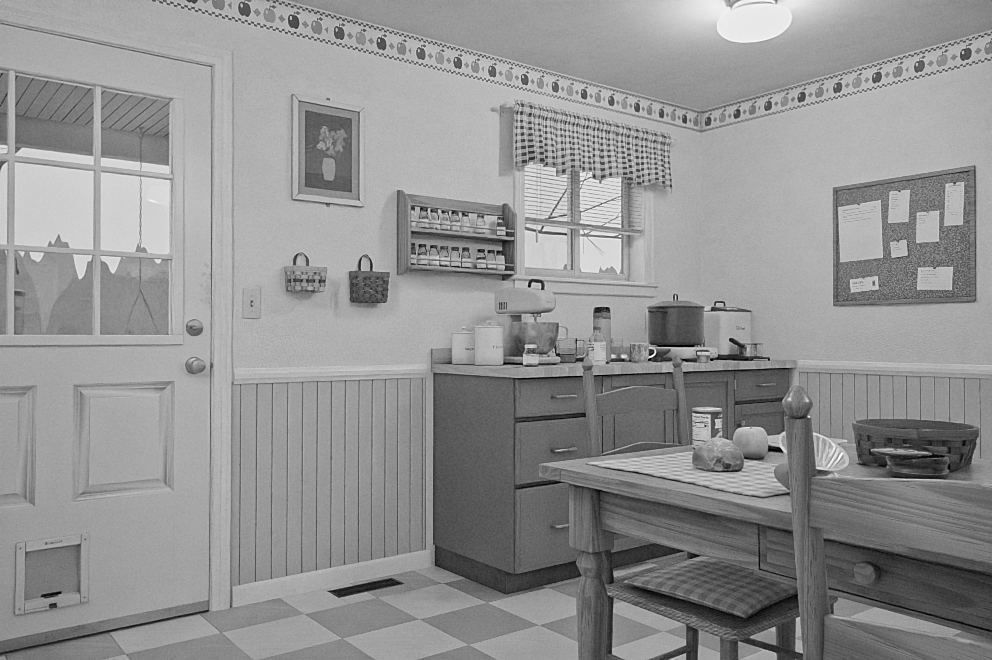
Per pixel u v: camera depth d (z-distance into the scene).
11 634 2.660
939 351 3.734
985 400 3.581
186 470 2.997
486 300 3.840
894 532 0.750
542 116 3.954
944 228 3.713
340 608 3.069
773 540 1.357
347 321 3.399
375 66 3.493
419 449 3.606
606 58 3.919
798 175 4.306
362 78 3.454
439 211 3.684
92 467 2.809
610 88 4.357
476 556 3.373
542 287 3.542
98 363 2.822
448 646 2.693
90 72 2.818
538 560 3.229
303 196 3.266
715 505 1.377
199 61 3.035
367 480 3.448
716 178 4.722
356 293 3.355
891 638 0.768
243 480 3.125
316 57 3.328
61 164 2.765
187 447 3.000
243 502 3.124
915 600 1.175
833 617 0.819
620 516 1.639
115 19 2.869
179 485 2.981
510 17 3.418
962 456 1.650
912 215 3.826
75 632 2.768
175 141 2.976
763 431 1.815
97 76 2.821
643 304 4.496
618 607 3.081
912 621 2.947
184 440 2.993
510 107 3.940
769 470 1.646
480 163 3.827
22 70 2.687
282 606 3.093
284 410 3.227
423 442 3.619
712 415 1.897
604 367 3.428
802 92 4.293
